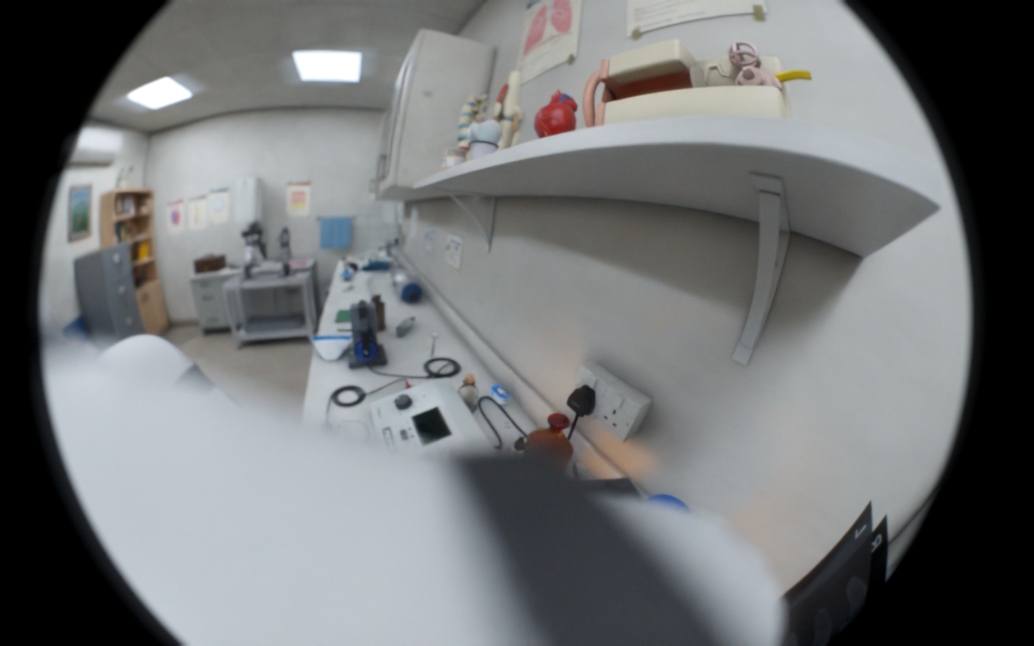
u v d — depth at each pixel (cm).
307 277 218.7
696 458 32.1
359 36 96.0
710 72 14.0
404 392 64.3
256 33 51.2
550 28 46.4
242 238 208.9
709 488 29.2
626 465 44.2
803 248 18.7
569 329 57.2
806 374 19.0
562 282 58.0
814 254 17.5
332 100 193.3
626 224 42.3
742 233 25.7
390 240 256.8
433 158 82.3
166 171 114.0
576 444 54.4
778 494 19.1
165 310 162.3
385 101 217.2
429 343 101.8
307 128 206.6
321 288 291.7
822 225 12.4
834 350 15.7
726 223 27.5
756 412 24.7
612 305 46.8
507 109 49.6
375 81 168.0
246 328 196.4
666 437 37.3
